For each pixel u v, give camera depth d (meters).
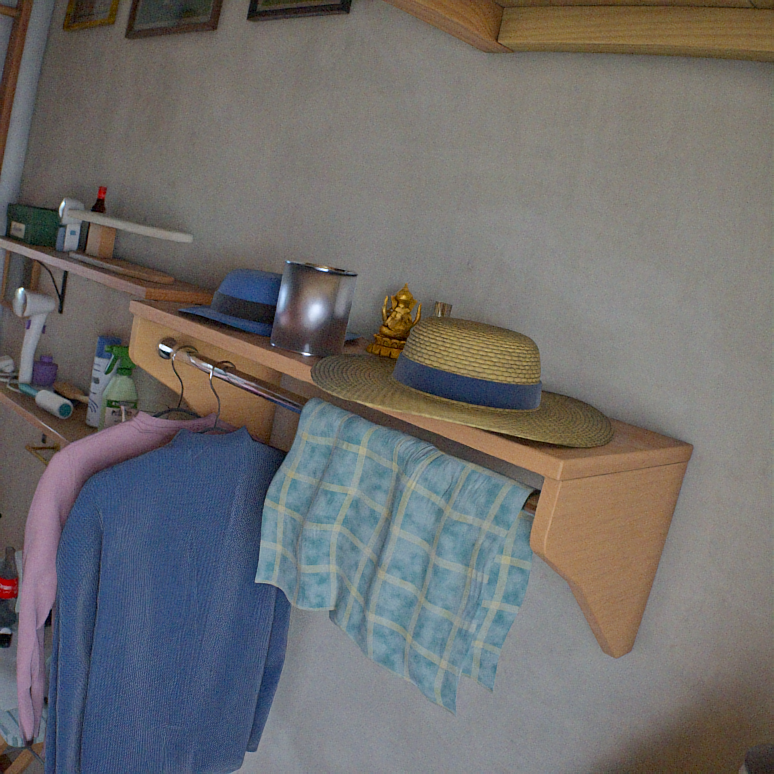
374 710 1.429
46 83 2.371
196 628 1.354
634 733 1.092
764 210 0.977
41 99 2.390
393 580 0.999
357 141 1.462
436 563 0.961
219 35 1.757
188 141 1.828
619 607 1.015
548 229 1.195
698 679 1.032
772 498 0.973
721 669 1.011
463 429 0.878
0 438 2.548
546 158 1.196
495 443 0.850
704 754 1.021
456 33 1.184
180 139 1.851
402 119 1.389
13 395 2.034
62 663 1.165
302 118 1.564
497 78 1.254
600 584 0.950
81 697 1.213
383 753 1.414
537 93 1.205
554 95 1.185
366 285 1.446
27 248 1.933
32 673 1.294
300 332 1.111
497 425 0.841
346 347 1.278
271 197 1.624
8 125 2.320
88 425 1.917
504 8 1.178
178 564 1.292
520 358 0.942
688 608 1.045
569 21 1.103
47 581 1.256
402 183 1.389
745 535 0.995
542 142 1.200
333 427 1.083
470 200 1.292
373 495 1.049
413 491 0.981
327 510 1.079
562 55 1.174
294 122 1.580
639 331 1.098
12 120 2.396
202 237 1.783
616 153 1.118
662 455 0.972
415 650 0.987
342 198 1.488
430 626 0.974
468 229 1.295
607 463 0.868
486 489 0.921
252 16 1.647
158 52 1.929
